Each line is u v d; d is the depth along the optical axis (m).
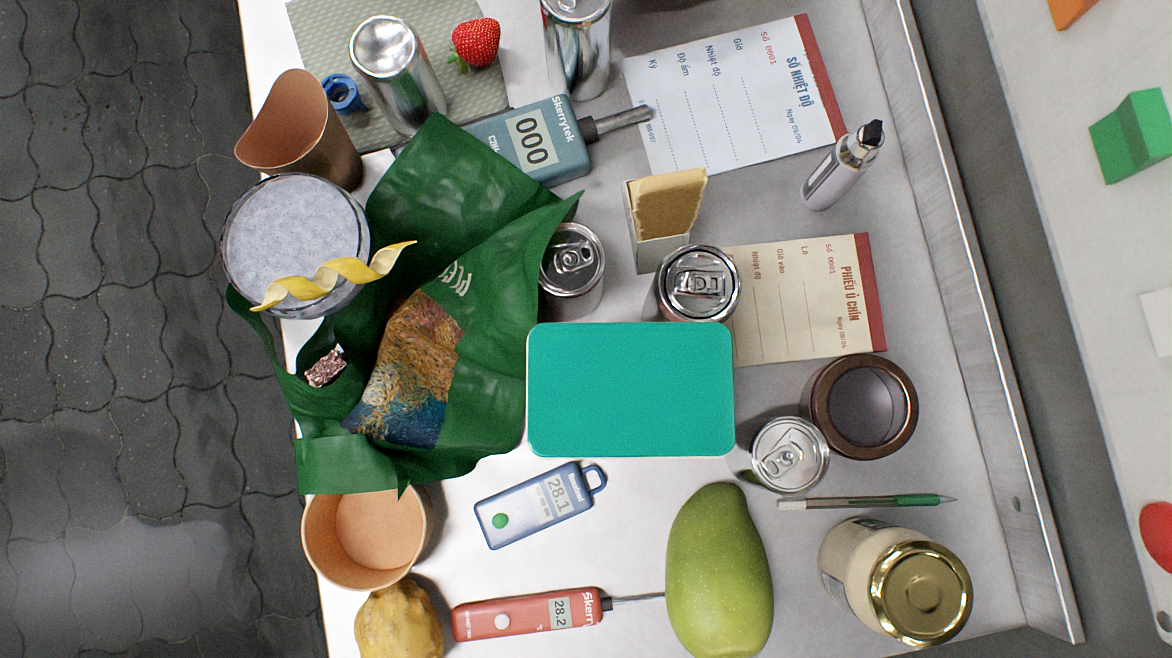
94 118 1.561
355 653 0.601
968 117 0.583
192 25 1.592
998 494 0.612
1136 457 0.289
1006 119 0.536
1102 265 0.287
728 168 0.657
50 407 1.473
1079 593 0.557
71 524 1.440
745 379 0.634
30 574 1.426
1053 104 0.297
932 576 0.491
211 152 1.550
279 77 0.566
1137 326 0.275
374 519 0.610
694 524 0.565
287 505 1.447
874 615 0.493
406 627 0.546
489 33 0.640
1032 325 0.553
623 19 0.681
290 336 0.638
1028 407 0.578
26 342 1.492
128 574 1.427
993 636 0.704
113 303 1.503
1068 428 0.534
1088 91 0.277
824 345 0.635
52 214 1.530
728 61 0.671
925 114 0.610
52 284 1.509
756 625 0.527
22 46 1.585
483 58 0.647
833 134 0.661
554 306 0.585
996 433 0.597
